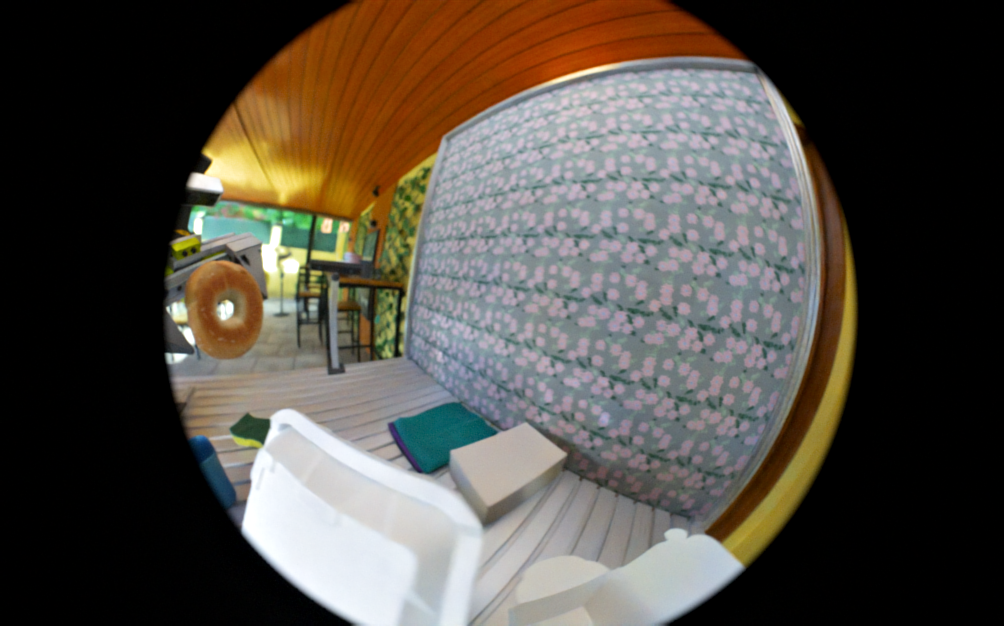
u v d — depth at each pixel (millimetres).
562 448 339
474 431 391
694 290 217
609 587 75
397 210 1646
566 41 342
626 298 282
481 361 474
